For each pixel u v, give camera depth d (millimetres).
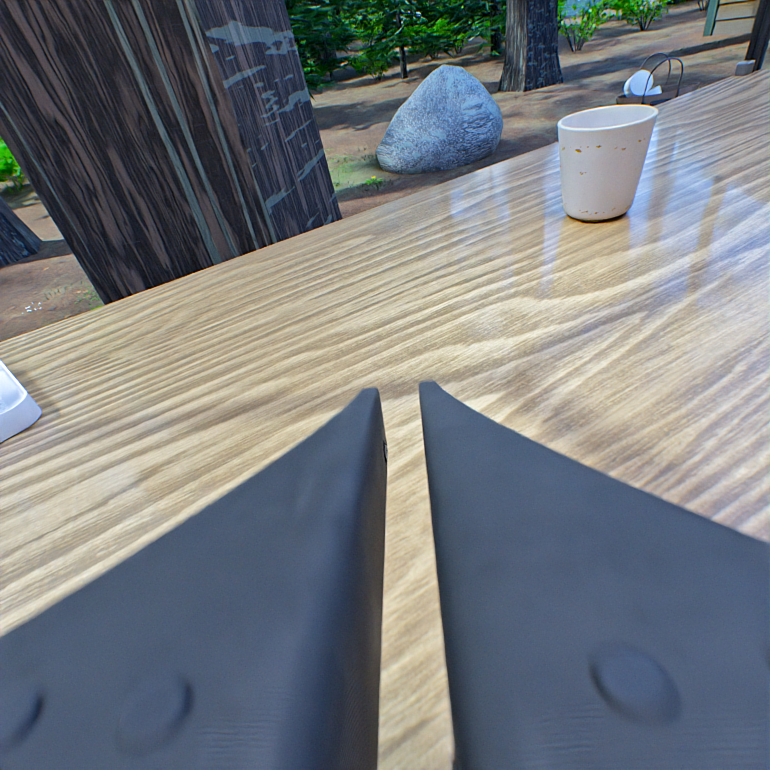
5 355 466
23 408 354
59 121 691
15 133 694
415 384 320
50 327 501
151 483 290
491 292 398
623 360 303
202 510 59
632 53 5676
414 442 278
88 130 701
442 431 73
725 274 358
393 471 264
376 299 423
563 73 5494
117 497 285
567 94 4564
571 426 267
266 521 54
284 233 848
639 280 373
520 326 352
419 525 234
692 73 4272
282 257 541
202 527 55
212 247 819
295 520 54
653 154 594
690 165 543
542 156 668
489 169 664
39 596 240
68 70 659
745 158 529
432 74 3311
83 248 796
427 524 233
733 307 325
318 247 545
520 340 338
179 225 791
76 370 418
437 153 3245
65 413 367
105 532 265
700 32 5901
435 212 568
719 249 388
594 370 300
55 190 741
